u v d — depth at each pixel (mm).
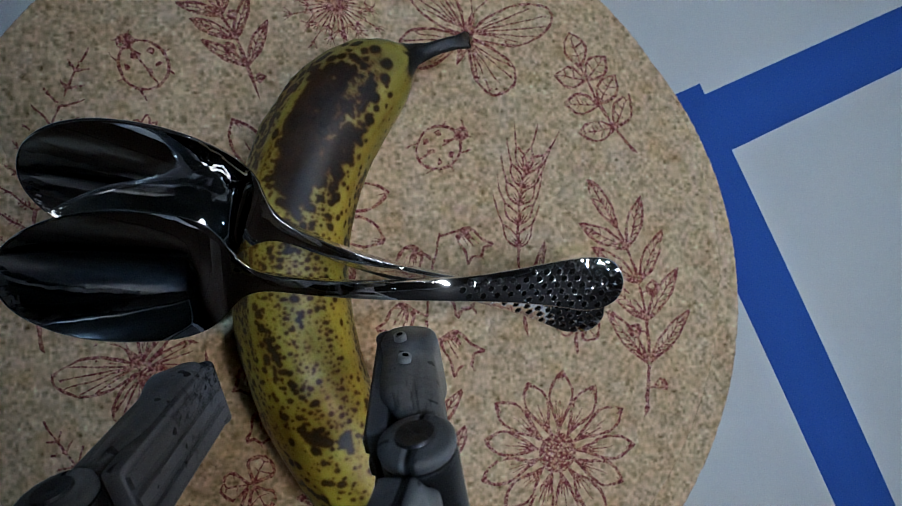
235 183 145
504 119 205
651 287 208
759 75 232
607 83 212
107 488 82
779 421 222
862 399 228
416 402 87
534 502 195
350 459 156
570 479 198
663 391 205
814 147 234
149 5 189
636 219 209
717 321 211
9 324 175
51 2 185
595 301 184
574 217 206
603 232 207
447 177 200
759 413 221
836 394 226
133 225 138
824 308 228
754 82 231
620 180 209
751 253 225
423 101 201
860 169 236
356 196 172
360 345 191
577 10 212
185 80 189
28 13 183
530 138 205
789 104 233
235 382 184
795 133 233
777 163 230
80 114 183
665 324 207
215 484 181
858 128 238
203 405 109
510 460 195
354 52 169
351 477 155
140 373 180
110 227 136
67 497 76
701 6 231
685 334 208
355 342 168
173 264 148
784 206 229
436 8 204
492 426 195
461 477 78
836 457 224
